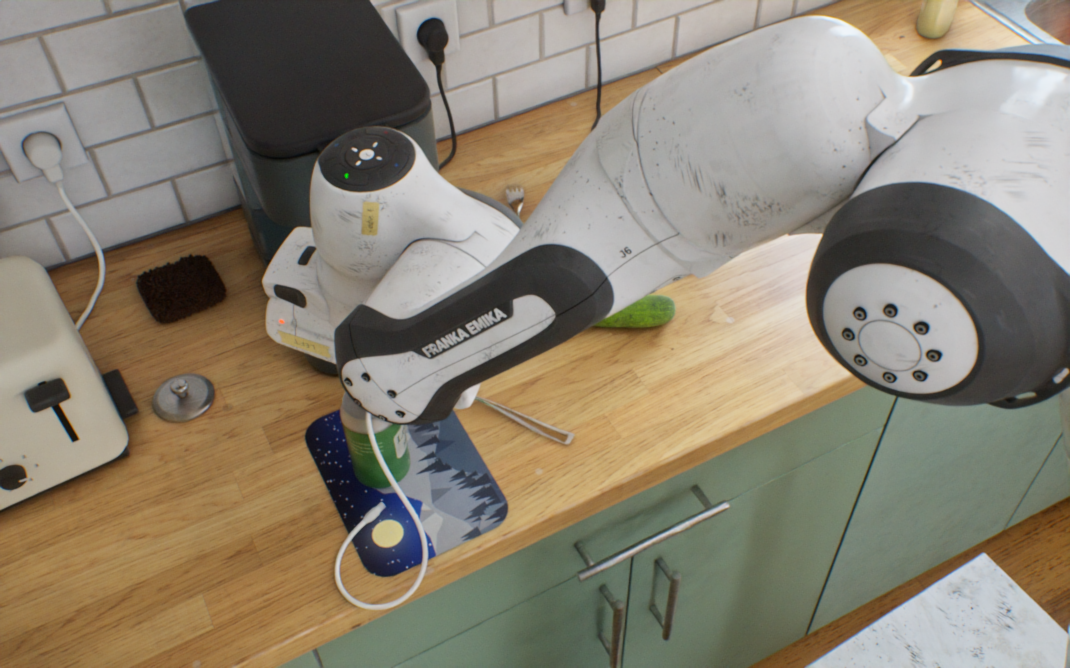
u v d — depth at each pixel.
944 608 1.026
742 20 1.649
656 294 1.323
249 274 1.356
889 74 0.534
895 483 1.590
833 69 0.512
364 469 1.107
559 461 1.165
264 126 1.010
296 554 1.096
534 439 1.184
